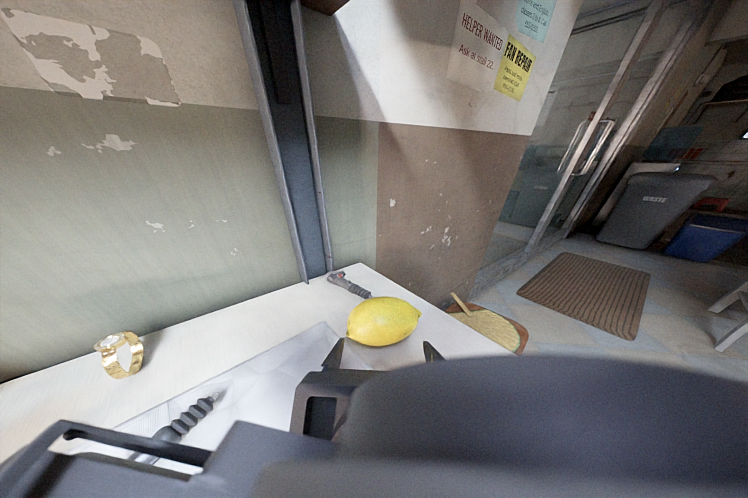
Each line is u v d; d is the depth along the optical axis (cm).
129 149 22.5
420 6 32.8
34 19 16.6
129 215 24.8
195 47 21.9
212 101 24.4
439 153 50.7
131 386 23.8
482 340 29.7
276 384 24.0
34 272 22.6
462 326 32.0
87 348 28.4
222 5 21.6
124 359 26.8
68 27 17.5
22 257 21.7
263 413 21.3
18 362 25.1
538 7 47.2
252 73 24.5
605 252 205.5
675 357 101.5
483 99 50.8
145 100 21.6
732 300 123.7
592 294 144.5
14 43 16.6
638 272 170.8
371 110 35.9
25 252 21.6
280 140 29.8
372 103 35.5
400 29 32.6
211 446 19.0
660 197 185.4
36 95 18.1
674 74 162.8
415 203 54.2
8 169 18.9
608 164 192.9
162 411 21.5
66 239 22.8
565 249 211.3
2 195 19.4
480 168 64.4
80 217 22.7
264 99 24.7
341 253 47.3
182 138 24.4
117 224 24.6
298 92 28.5
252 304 36.4
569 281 158.7
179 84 22.4
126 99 20.9
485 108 52.8
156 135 23.1
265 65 25.3
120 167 22.7
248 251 34.9
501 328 72.0
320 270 45.5
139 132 22.3
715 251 179.9
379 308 27.1
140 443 5.2
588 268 176.3
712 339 111.3
